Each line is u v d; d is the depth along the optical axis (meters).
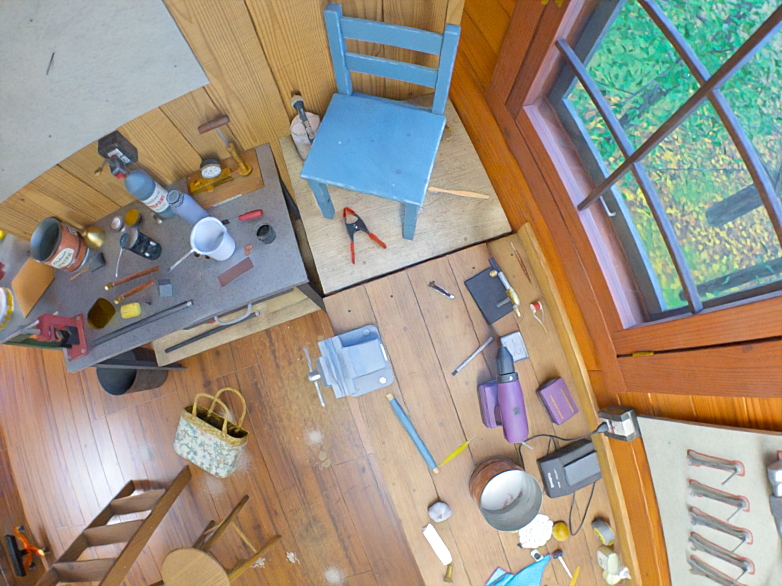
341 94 0.923
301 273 1.141
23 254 1.237
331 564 1.778
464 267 1.104
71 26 0.491
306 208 1.174
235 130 1.091
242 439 1.749
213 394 1.918
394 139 0.899
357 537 1.805
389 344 1.069
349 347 0.970
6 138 0.622
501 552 0.973
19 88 0.535
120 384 1.727
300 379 1.936
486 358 1.064
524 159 0.918
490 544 0.977
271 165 1.199
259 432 1.890
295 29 0.807
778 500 0.331
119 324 1.113
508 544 0.977
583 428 1.031
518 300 0.918
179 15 0.632
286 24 0.782
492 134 1.077
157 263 1.146
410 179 0.882
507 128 0.938
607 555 0.907
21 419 1.862
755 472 0.412
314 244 1.155
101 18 0.516
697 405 0.577
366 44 0.939
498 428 1.033
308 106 1.117
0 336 1.179
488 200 1.180
